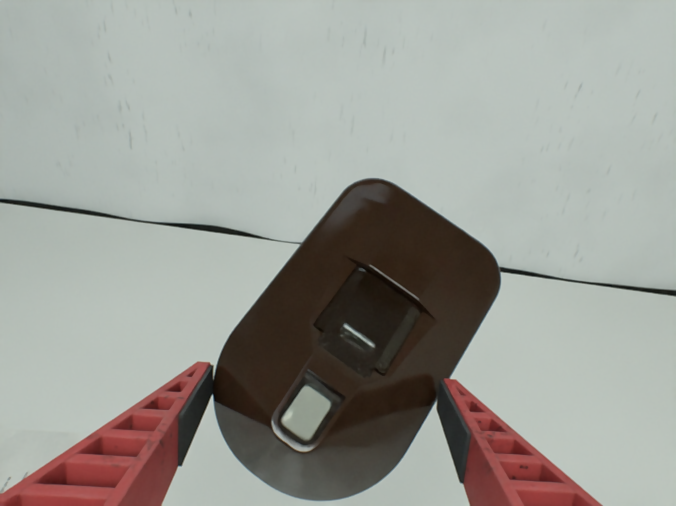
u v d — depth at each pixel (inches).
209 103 24.82
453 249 6.91
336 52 22.46
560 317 25.37
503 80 22.32
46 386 19.91
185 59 23.66
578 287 27.39
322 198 27.10
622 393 21.81
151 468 4.12
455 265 6.82
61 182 28.75
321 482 5.54
